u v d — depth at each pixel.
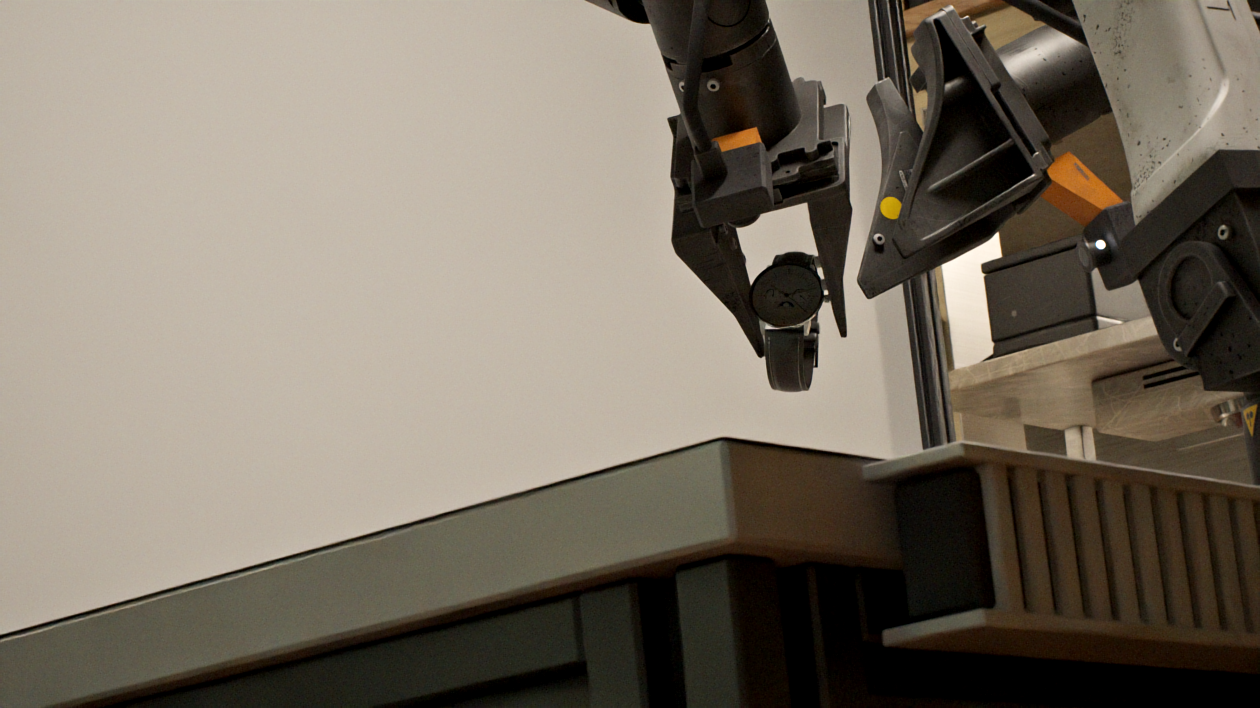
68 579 1.882
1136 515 0.824
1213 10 1.273
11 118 1.929
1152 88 1.271
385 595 0.823
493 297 2.210
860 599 0.798
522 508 0.795
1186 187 1.236
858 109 2.583
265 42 2.103
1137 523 0.824
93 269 1.950
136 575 1.920
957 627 0.766
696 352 2.360
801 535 0.768
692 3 1.573
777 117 1.610
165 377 1.973
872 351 2.522
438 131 2.207
